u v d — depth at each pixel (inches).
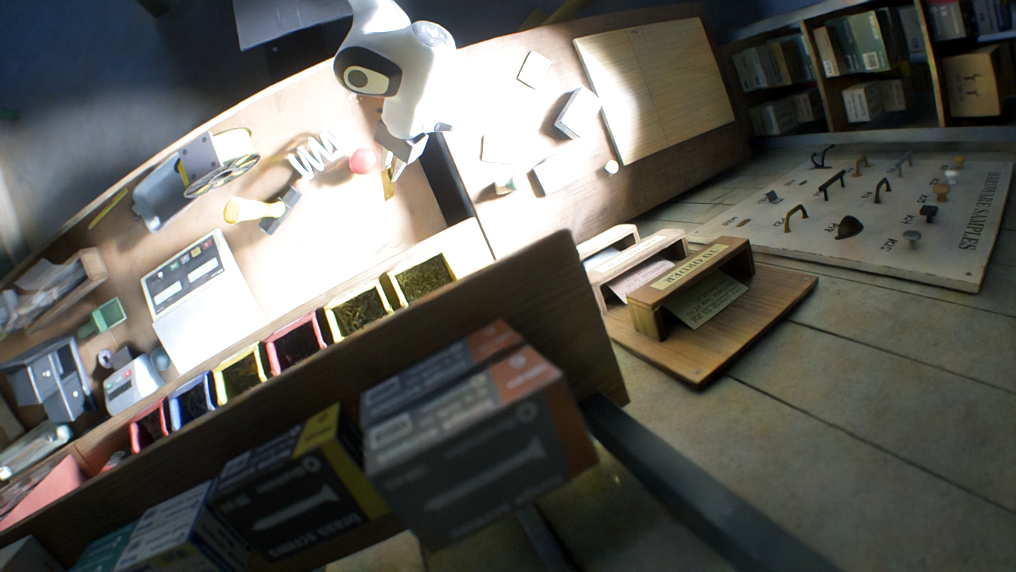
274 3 30.10
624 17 38.63
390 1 20.95
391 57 19.78
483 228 37.64
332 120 34.39
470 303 13.74
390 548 15.25
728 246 23.03
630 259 27.64
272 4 30.05
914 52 43.82
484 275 13.74
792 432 12.88
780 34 53.06
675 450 11.59
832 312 17.59
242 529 9.74
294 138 33.38
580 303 15.22
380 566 14.33
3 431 22.36
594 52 37.48
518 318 14.45
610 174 41.24
